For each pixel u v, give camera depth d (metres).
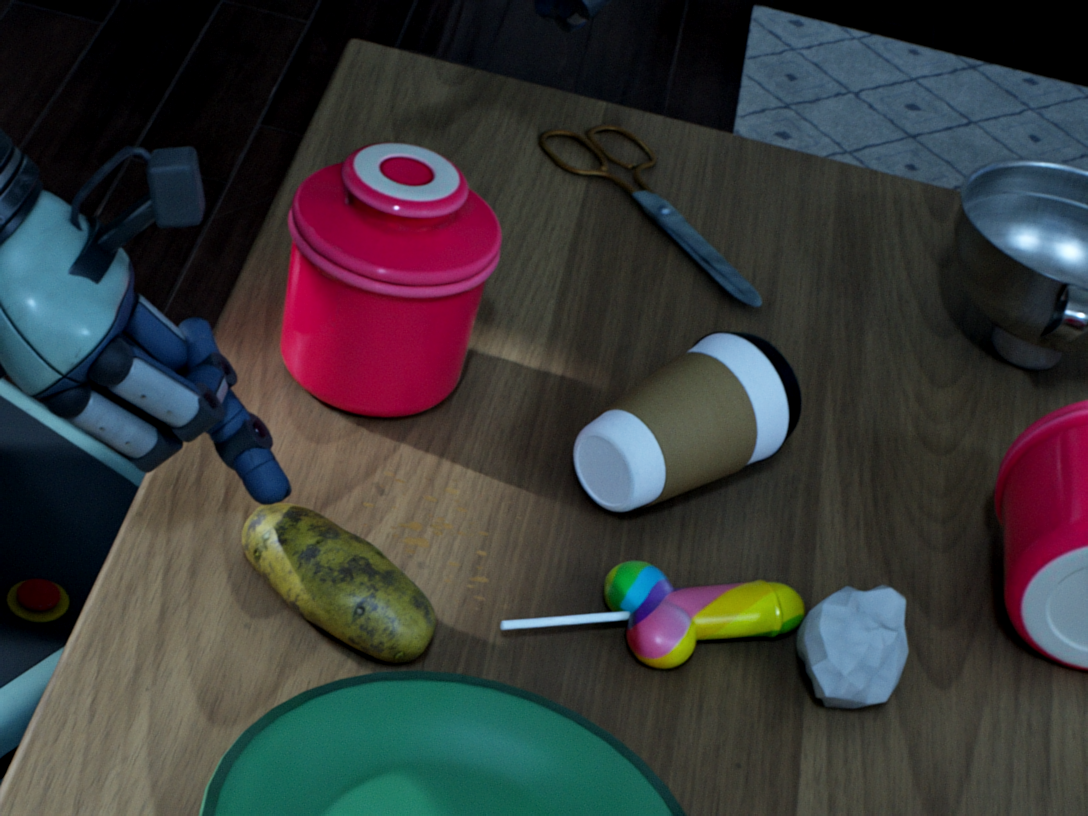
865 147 2.930
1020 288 1.082
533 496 1.004
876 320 1.166
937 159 2.940
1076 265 1.174
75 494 1.730
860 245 1.221
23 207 0.798
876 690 0.920
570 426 1.049
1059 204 1.169
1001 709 0.950
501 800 0.852
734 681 0.934
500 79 1.293
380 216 0.970
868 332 1.156
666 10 3.146
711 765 0.893
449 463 1.012
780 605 0.945
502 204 1.189
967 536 1.038
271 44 2.874
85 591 1.649
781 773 0.897
